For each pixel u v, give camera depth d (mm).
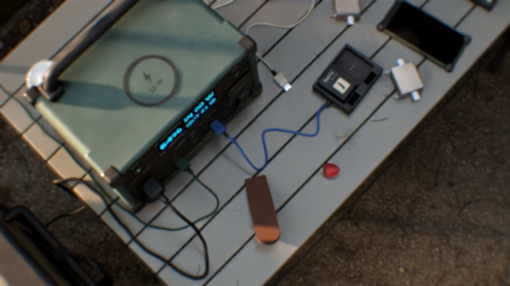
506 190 2158
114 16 1283
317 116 1487
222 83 1336
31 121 1529
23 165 2265
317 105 1502
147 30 1331
